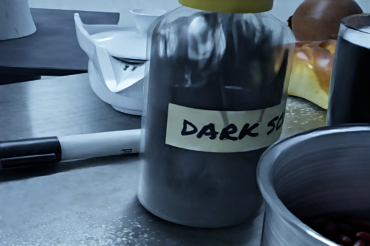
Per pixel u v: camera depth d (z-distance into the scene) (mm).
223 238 310
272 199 217
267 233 236
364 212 304
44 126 433
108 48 433
